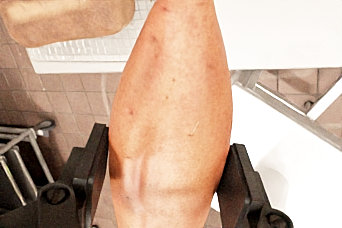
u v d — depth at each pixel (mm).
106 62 537
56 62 582
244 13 428
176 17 96
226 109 120
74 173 126
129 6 441
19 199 1946
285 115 607
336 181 628
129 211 147
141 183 131
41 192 108
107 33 433
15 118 2305
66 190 113
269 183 636
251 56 453
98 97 1872
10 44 1945
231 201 137
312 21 401
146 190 131
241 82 629
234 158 142
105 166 153
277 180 649
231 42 455
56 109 2075
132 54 113
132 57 112
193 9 95
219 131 121
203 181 132
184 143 115
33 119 2226
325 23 396
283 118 606
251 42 444
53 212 102
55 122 2145
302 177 654
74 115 2035
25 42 495
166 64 102
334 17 389
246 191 125
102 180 149
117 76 1736
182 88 104
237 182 133
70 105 2006
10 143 1883
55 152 2318
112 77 1754
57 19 437
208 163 127
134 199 140
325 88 1328
